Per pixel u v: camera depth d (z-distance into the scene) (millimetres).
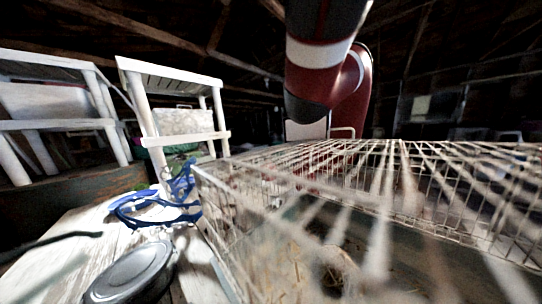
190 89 805
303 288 236
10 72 654
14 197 538
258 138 9150
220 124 779
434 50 3045
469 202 1594
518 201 1517
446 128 3511
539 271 171
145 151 3533
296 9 121
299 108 230
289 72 188
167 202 466
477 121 3114
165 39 1531
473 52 2866
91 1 1430
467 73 3062
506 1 2148
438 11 2484
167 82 668
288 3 125
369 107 4536
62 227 470
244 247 259
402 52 3277
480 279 200
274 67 2650
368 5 117
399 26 2851
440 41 2869
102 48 2191
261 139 9006
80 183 633
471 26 2528
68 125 645
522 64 2634
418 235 245
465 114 3253
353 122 370
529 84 2636
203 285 256
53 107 641
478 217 55
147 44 2594
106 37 2085
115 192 740
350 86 254
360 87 286
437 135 3648
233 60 2179
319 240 331
